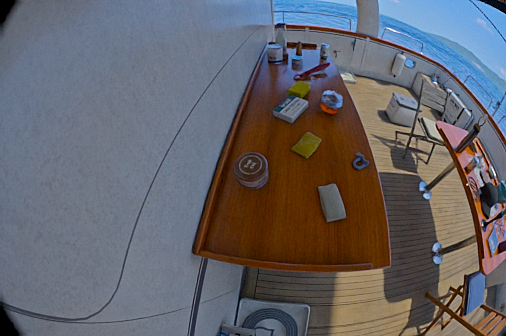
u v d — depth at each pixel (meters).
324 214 0.454
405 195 1.319
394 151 1.642
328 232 0.425
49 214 0.071
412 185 1.367
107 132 0.154
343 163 0.551
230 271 0.749
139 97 0.200
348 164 0.546
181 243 0.347
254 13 0.771
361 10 1.659
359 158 0.540
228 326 0.574
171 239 0.310
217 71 0.457
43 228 0.059
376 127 1.883
